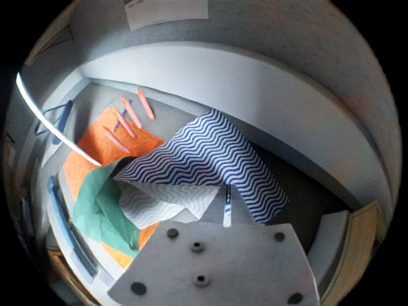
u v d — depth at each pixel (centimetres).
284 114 12.9
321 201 18.5
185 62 14.6
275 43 8.7
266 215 19.1
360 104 5.0
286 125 13.9
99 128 30.7
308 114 10.5
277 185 21.4
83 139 29.5
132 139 27.5
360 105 5.1
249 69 11.1
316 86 8.0
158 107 32.5
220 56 11.5
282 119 13.6
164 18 10.8
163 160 21.6
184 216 20.2
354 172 8.7
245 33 9.6
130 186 19.9
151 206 18.0
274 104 12.8
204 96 18.6
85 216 18.5
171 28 12.7
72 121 36.8
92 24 11.3
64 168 25.1
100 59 22.5
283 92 10.8
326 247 9.8
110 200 20.2
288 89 10.1
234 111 17.8
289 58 9.2
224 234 5.6
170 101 31.3
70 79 38.8
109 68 25.0
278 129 15.3
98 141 28.3
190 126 26.8
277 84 10.5
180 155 23.2
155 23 12.0
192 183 21.8
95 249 15.9
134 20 11.6
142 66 19.1
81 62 38.1
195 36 12.9
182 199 17.7
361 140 5.8
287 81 9.4
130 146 26.7
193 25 11.3
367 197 6.8
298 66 9.2
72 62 33.3
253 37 9.6
